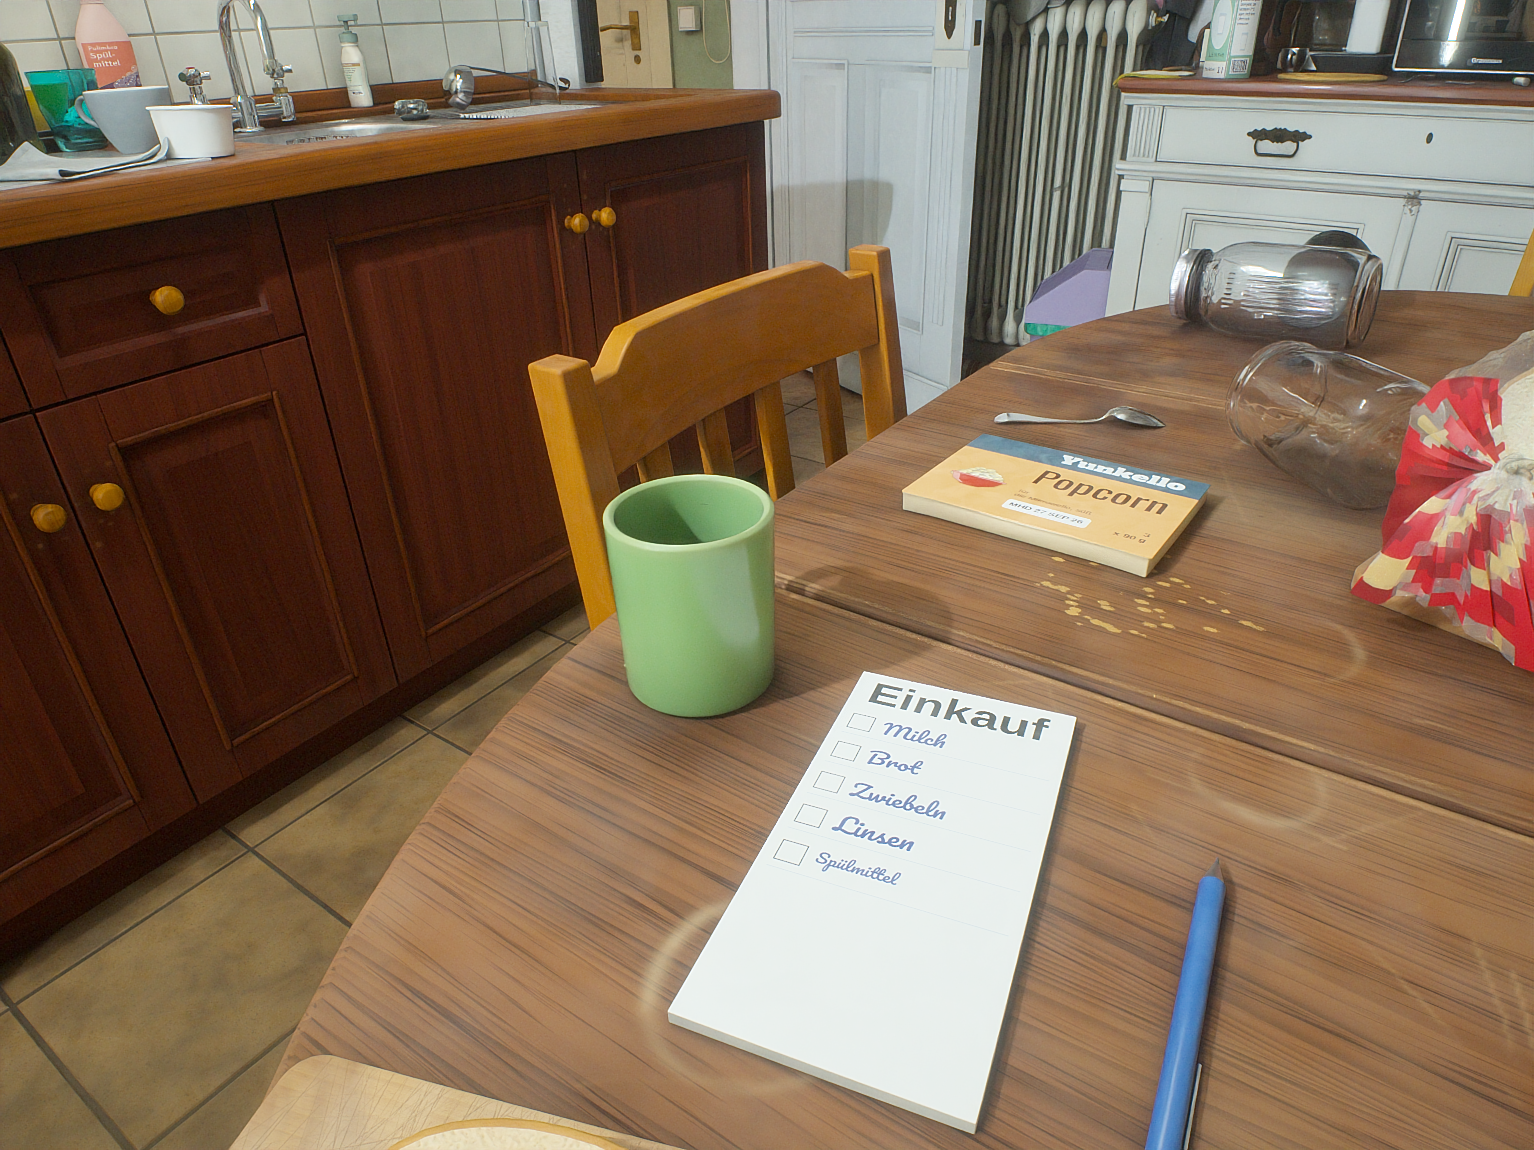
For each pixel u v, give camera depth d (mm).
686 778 434
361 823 1470
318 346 1323
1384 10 2072
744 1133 294
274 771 1518
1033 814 401
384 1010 334
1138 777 427
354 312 1362
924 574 587
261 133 1659
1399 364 906
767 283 742
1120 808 410
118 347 1120
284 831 1458
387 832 1452
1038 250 2841
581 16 2162
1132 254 2280
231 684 1354
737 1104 302
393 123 1756
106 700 1213
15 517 1076
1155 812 408
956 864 378
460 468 1583
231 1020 1176
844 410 2951
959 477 672
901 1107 299
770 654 479
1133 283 2307
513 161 1504
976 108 2338
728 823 409
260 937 1286
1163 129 2132
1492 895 363
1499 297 1110
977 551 610
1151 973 339
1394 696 472
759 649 466
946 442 765
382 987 342
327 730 1580
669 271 1870
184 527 1240
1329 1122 290
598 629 543
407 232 1392
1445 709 462
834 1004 326
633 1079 310
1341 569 579
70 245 1049
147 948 1272
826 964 340
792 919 357
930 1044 312
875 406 884
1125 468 679
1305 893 368
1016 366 924
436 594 1614
